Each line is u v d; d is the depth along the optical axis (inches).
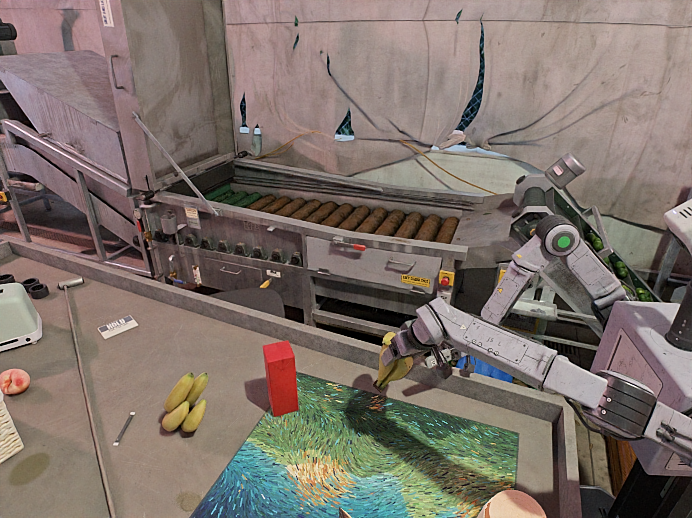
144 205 103.03
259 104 146.17
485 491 38.89
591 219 127.11
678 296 90.18
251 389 50.39
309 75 135.40
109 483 39.41
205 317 63.05
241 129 162.11
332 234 88.81
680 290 89.50
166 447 43.11
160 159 109.59
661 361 34.44
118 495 38.37
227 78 118.99
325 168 149.17
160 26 100.67
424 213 113.95
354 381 51.62
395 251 87.71
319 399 48.98
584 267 43.46
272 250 99.41
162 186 103.60
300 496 38.55
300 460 41.90
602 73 107.54
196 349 56.69
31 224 163.95
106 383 50.96
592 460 72.94
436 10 115.60
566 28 106.85
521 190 93.08
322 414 47.04
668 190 113.99
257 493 38.77
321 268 93.50
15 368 52.96
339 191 121.17
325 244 90.36
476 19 113.68
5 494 38.01
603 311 45.17
